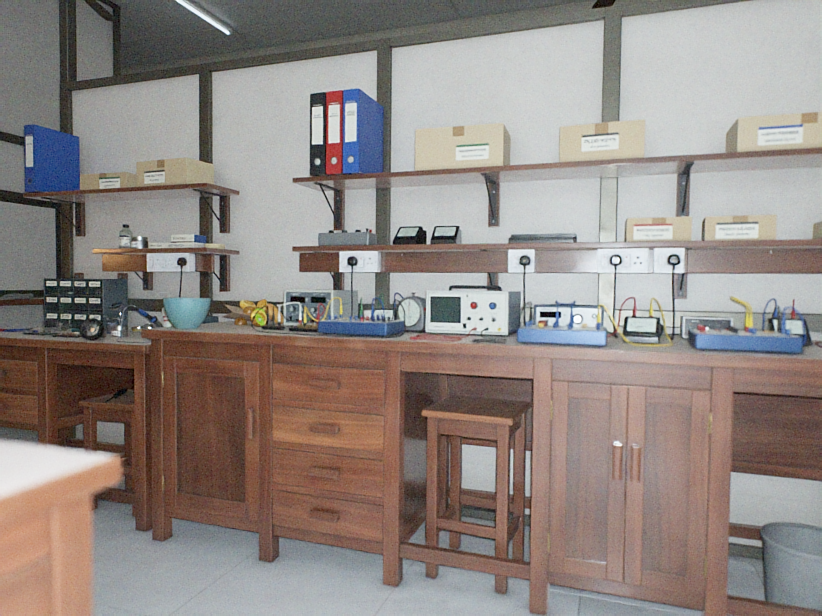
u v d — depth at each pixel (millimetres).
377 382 1993
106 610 1835
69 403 2730
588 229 2415
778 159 1998
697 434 1670
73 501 748
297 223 2866
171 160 2800
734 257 2038
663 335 2248
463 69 2567
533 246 2220
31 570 698
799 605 1687
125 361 2426
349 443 2036
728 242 2002
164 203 3129
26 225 4629
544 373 1804
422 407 2339
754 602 1652
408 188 2669
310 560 2180
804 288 2168
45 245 4788
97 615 1807
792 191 2171
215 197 3020
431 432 2037
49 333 2752
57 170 3142
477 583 2025
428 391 2411
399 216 2688
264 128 2910
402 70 2660
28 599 695
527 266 2231
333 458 2059
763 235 2015
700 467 1670
